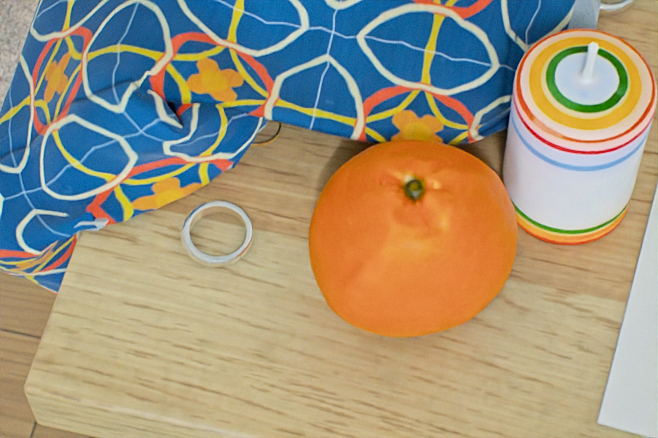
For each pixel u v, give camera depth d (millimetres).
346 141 522
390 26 516
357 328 488
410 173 454
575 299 492
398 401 476
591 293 493
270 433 472
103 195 507
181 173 508
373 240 451
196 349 486
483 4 519
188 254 499
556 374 479
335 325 489
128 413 477
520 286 494
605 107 455
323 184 514
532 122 458
